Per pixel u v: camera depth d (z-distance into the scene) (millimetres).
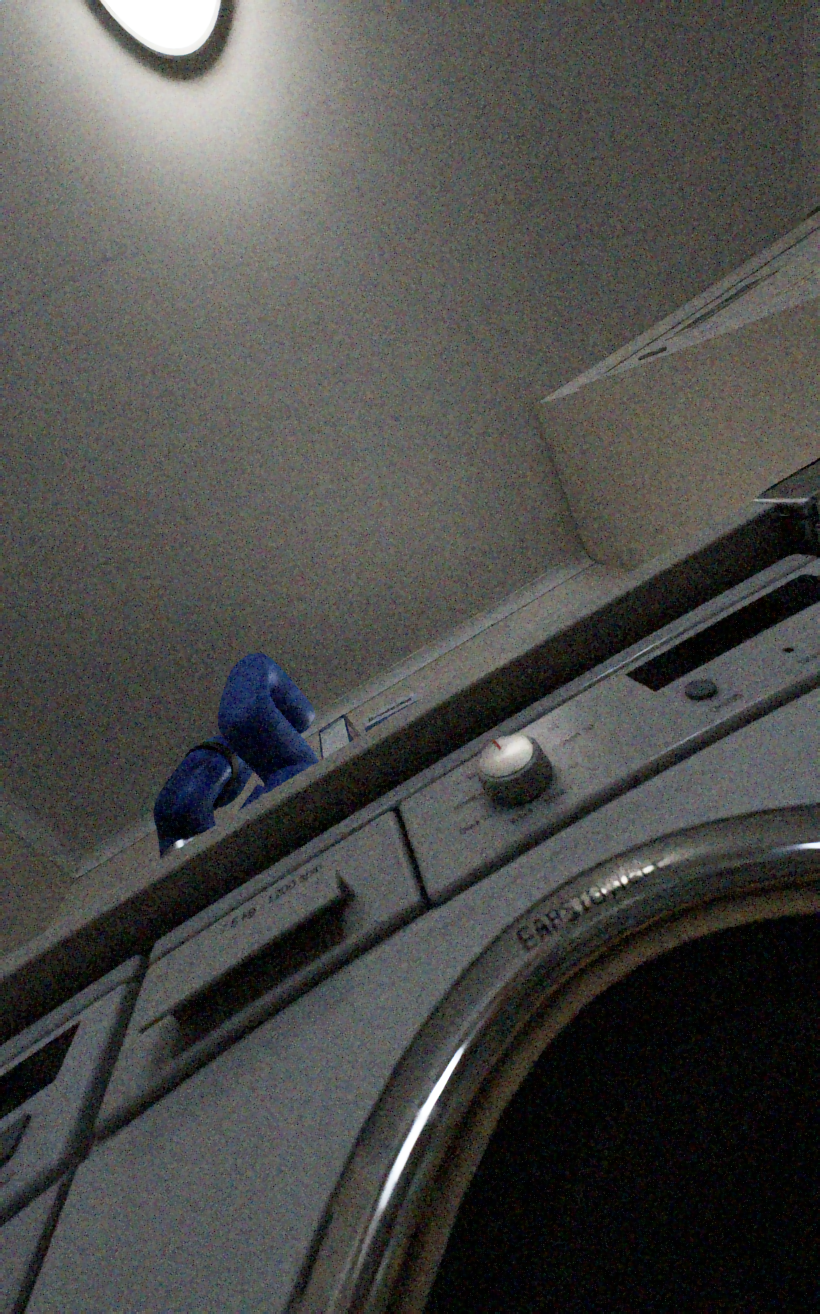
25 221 1457
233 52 1447
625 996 194
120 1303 246
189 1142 278
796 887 192
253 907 385
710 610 413
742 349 1070
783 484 452
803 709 303
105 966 438
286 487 1765
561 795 324
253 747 679
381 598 1967
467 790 371
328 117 1513
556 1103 185
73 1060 359
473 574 2016
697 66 1675
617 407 1464
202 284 1555
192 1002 339
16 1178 315
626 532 1748
